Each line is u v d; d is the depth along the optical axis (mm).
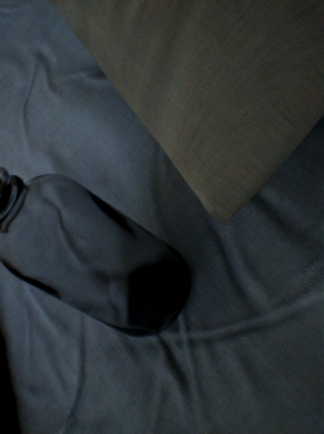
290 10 250
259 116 256
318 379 270
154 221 359
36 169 441
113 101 422
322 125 319
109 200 386
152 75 269
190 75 258
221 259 322
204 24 258
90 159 412
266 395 280
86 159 414
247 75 252
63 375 353
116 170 394
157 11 269
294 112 260
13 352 382
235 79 253
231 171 258
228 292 312
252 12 252
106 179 396
